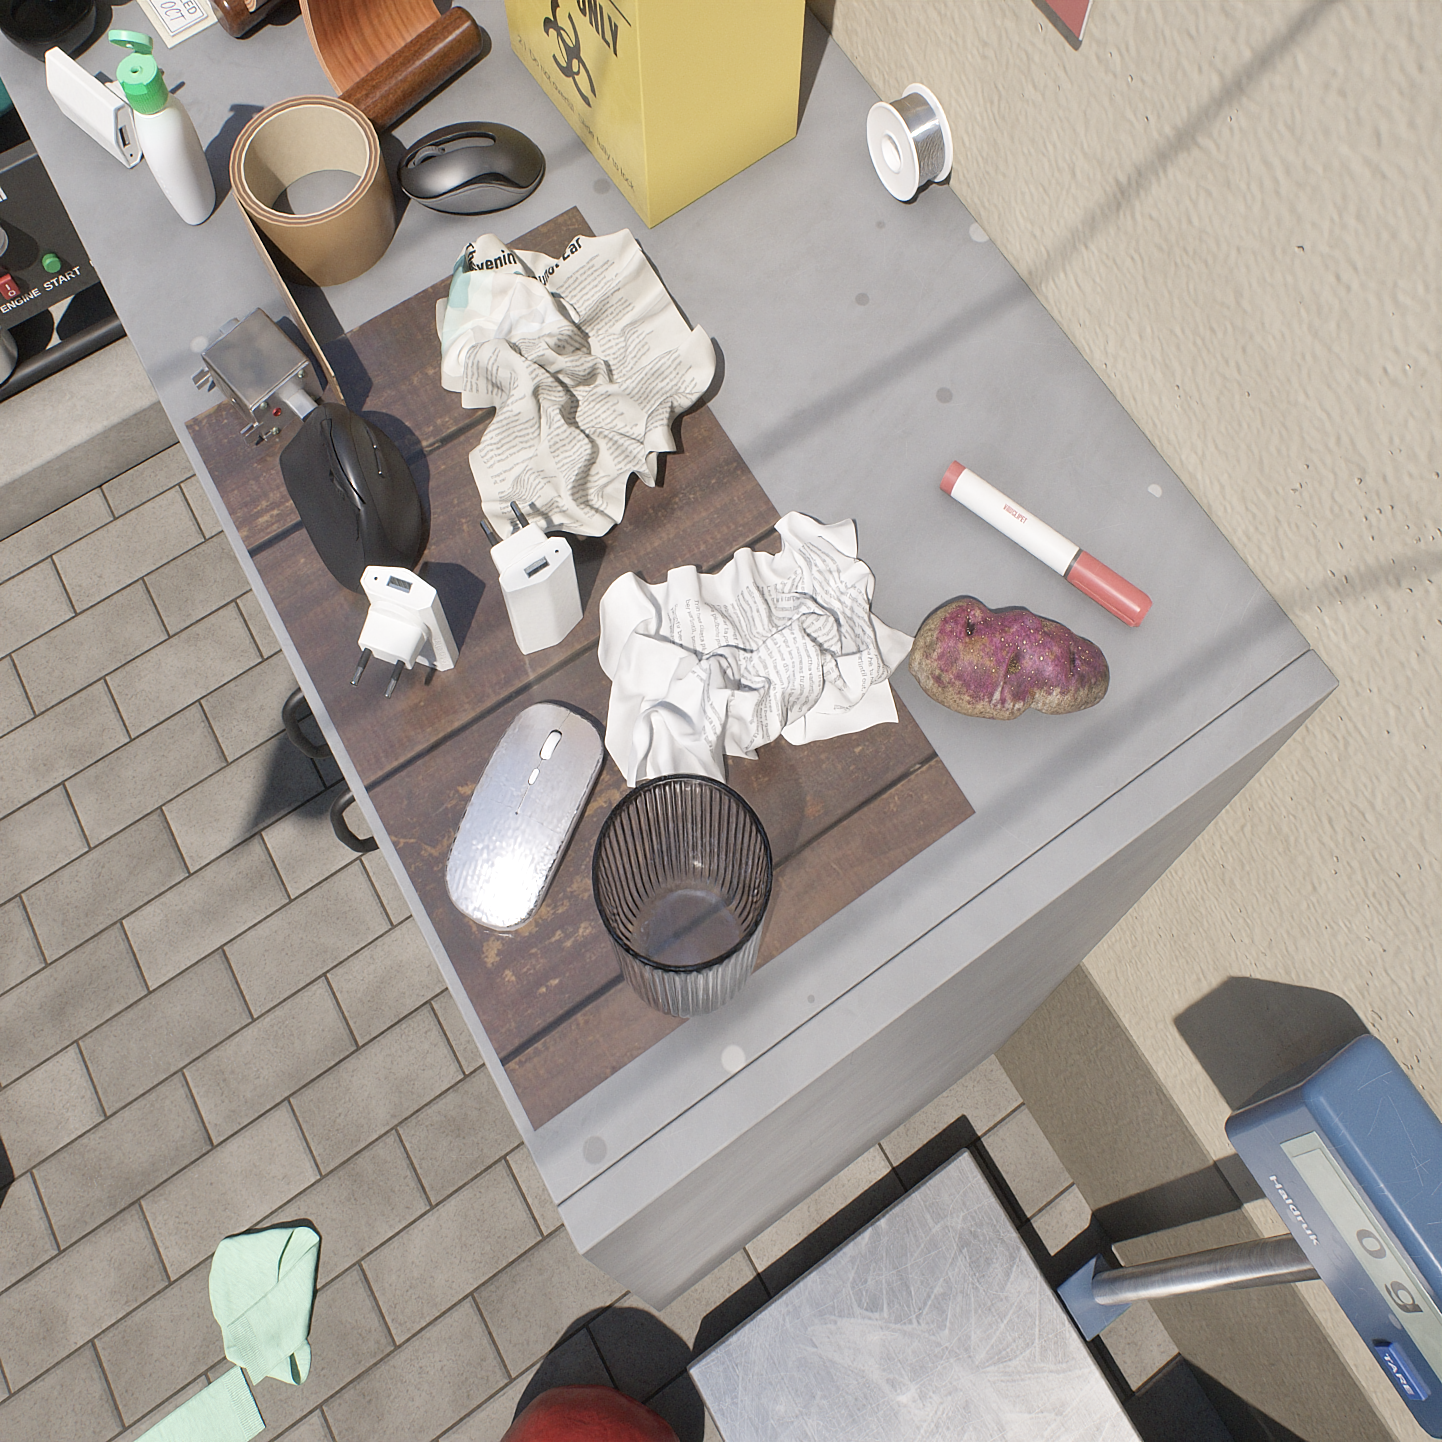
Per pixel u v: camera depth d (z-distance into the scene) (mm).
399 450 786
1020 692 691
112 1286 1562
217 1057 1655
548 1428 1357
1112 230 741
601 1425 1358
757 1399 1448
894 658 720
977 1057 1454
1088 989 1280
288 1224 1586
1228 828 921
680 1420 1514
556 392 770
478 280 772
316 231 789
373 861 1744
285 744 1801
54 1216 1589
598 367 787
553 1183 642
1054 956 999
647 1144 649
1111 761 719
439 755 719
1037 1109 1602
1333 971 885
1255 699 732
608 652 730
